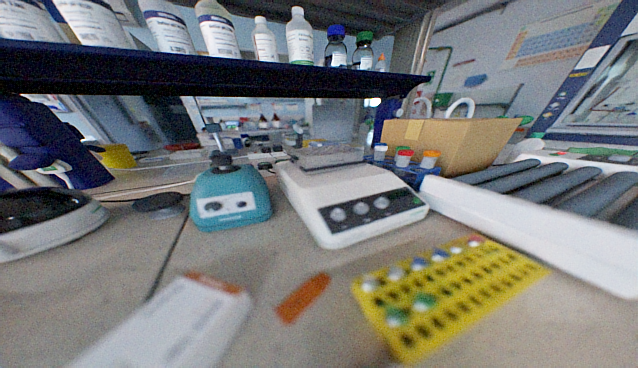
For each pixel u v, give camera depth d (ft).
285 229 0.922
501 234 0.736
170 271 0.686
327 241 0.694
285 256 0.744
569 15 5.457
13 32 0.937
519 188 1.023
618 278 0.509
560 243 0.593
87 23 0.961
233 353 0.442
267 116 9.230
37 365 0.430
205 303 0.436
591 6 5.112
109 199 1.335
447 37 8.387
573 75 4.232
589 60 3.995
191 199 0.850
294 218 1.019
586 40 5.332
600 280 0.540
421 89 10.228
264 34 1.314
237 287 0.475
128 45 1.108
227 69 1.294
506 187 0.873
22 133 1.176
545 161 1.285
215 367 0.411
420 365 0.412
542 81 6.292
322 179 0.967
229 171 0.947
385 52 10.108
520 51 6.533
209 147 3.634
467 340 0.454
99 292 0.609
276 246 0.803
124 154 2.137
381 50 9.951
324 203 0.792
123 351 0.349
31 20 0.953
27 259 0.766
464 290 0.512
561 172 1.234
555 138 4.772
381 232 0.802
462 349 0.437
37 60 0.976
